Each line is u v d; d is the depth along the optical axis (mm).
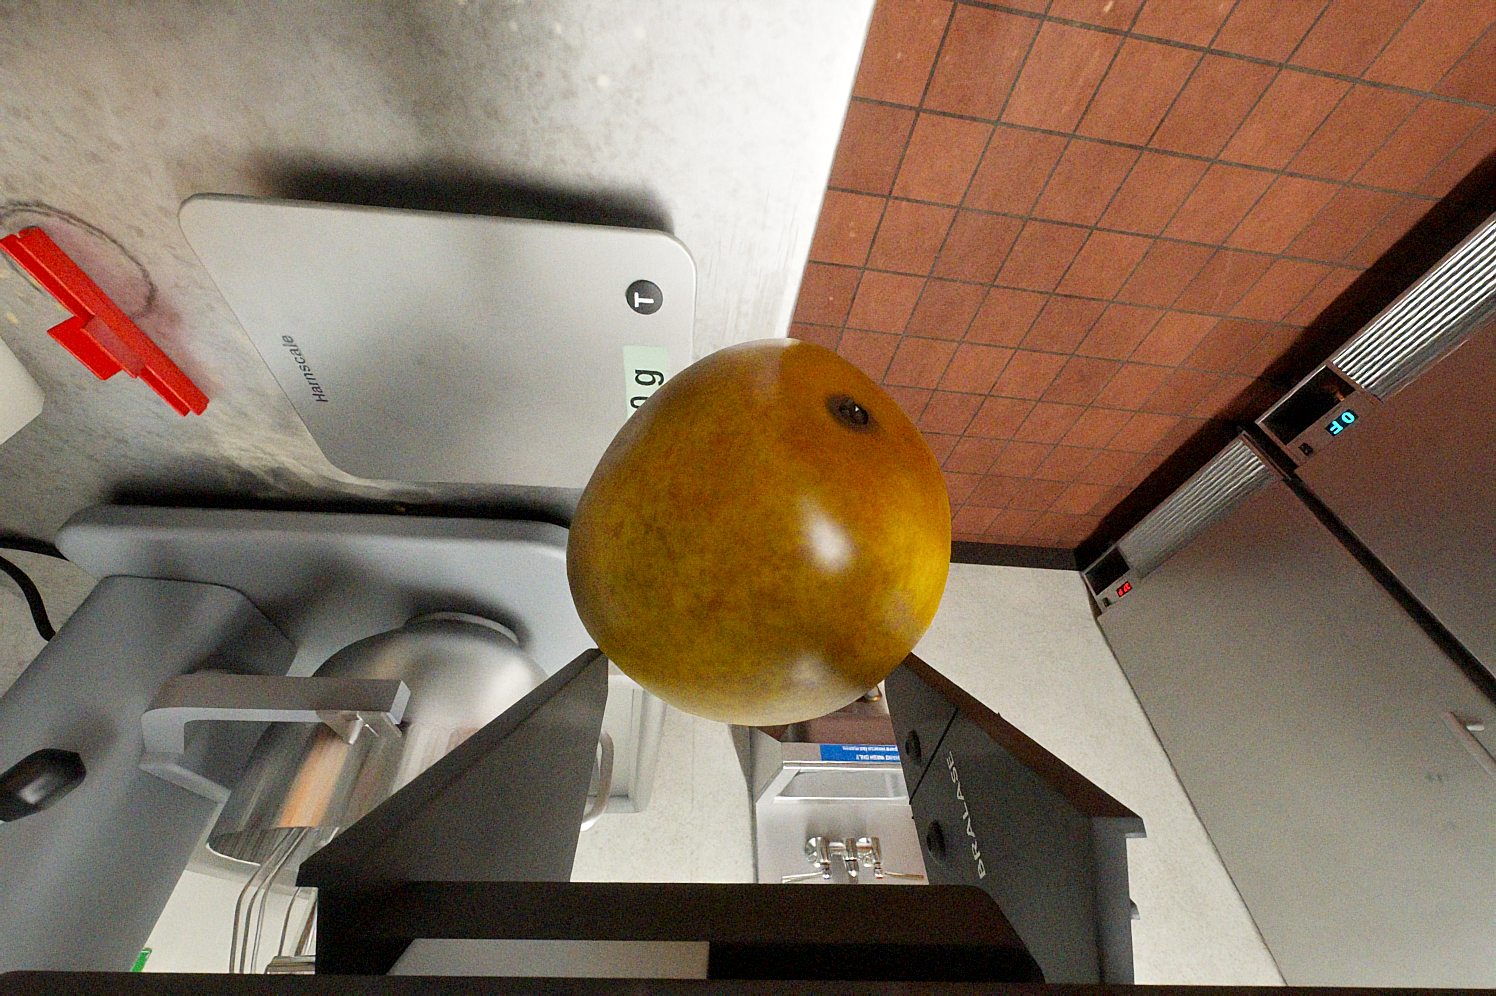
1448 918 1012
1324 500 1251
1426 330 1125
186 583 433
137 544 400
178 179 256
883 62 951
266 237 248
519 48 223
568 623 505
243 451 387
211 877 824
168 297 300
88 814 339
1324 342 1408
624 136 248
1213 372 1472
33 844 321
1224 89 992
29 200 262
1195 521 1575
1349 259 1241
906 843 1319
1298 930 1235
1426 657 1068
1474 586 1013
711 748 1426
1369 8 912
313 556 416
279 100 234
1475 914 981
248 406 357
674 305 278
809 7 216
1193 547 1546
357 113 239
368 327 283
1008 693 1653
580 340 292
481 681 399
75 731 358
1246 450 1446
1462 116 1033
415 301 273
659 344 295
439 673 388
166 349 324
